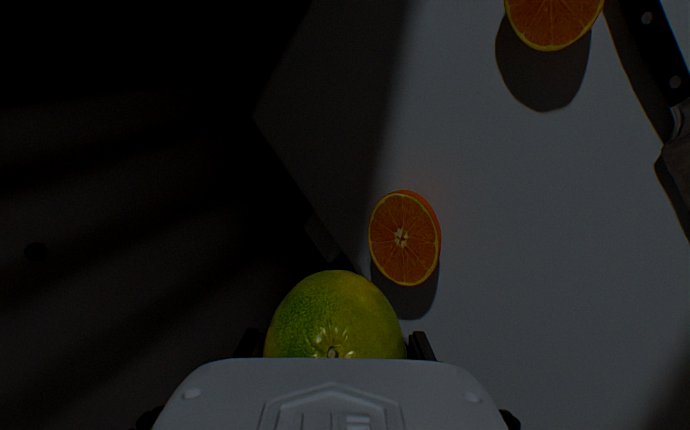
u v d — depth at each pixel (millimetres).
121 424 387
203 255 533
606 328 409
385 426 123
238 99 731
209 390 139
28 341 370
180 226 512
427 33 423
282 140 517
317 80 482
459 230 449
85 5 436
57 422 347
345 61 463
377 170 474
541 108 394
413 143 451
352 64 461
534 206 414
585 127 383
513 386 459
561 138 393
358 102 467
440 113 433
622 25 357
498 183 423
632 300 395
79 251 436
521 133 406
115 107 547
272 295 567
